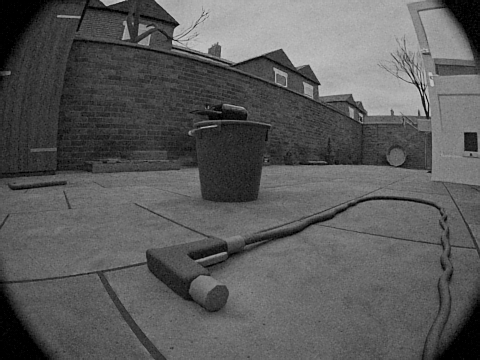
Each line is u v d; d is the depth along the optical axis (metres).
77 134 2.491
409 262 0.292
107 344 0.137
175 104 3.500
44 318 0.135
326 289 0.254
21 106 1.383
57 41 1.513
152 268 0.279
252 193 0.847
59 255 0.282
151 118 3.242
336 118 7.516
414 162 7.995
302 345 0.160
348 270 0.298
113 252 0.337
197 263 0.263
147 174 1.972
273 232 0.437
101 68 2.585
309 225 0.537
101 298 0.204
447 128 1.607
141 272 0.284
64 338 0.122
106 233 0.422
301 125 5.970
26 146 1.488
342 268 0.307
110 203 0.717
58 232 0.378
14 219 0.390
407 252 0.331
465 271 0.211
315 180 1.679
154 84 3.206
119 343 0.143
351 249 0.376
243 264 0.334
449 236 0.367
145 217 0.572
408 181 1.710
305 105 6.066
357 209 0.700
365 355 0.132
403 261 0.299
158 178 1.630
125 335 0.156
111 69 2.695
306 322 0.193
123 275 0.268
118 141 2.925
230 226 0.529
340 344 0.154
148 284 0.256
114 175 1.818
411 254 0.319
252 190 0.844
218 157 0.791
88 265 0.275
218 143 0.782
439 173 1.715
